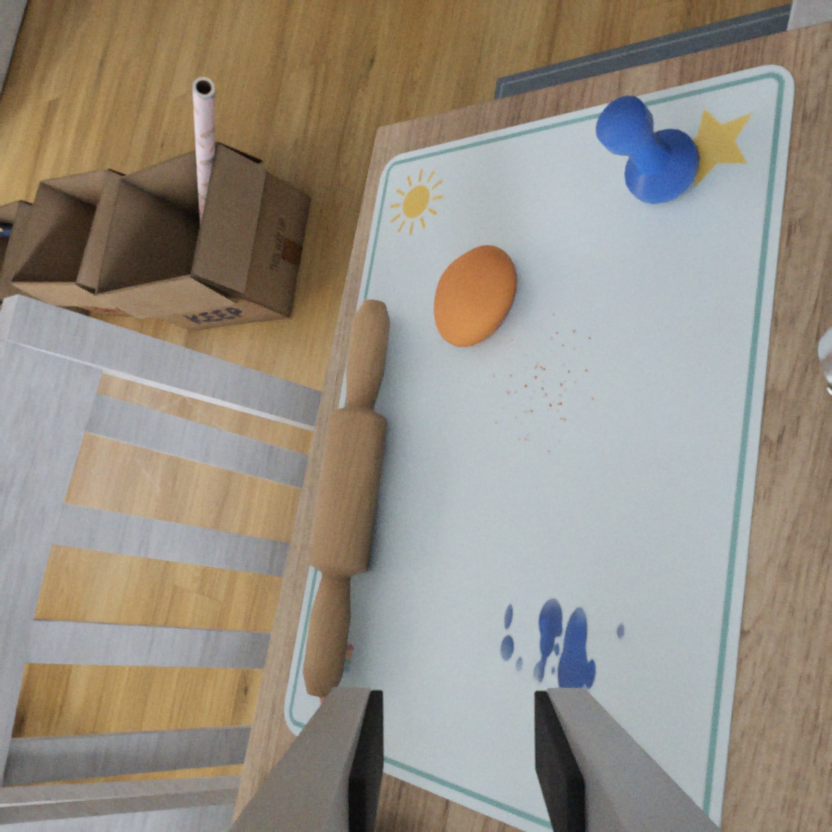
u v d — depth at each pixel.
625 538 0.441
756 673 0.387
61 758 0.650
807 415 0.398
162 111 2.494
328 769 0.089
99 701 2.013
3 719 0.614
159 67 2.572
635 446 0.449
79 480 2.313
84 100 2.880
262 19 2.246
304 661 0.527
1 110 3.389
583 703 0.116
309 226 1.907
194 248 2.127
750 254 0.432
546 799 0.111
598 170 0.506
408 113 1.776
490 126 0.575
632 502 0.443
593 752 0.094
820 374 0.398
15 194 3.088
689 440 0.430
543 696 0.122
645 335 0.460
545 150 0.536
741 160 0.447
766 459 0.406
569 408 0.481
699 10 1.370
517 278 0.527
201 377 0.699
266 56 2.190
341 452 0.538
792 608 0.383
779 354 0.413
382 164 0.639
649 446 0.444
